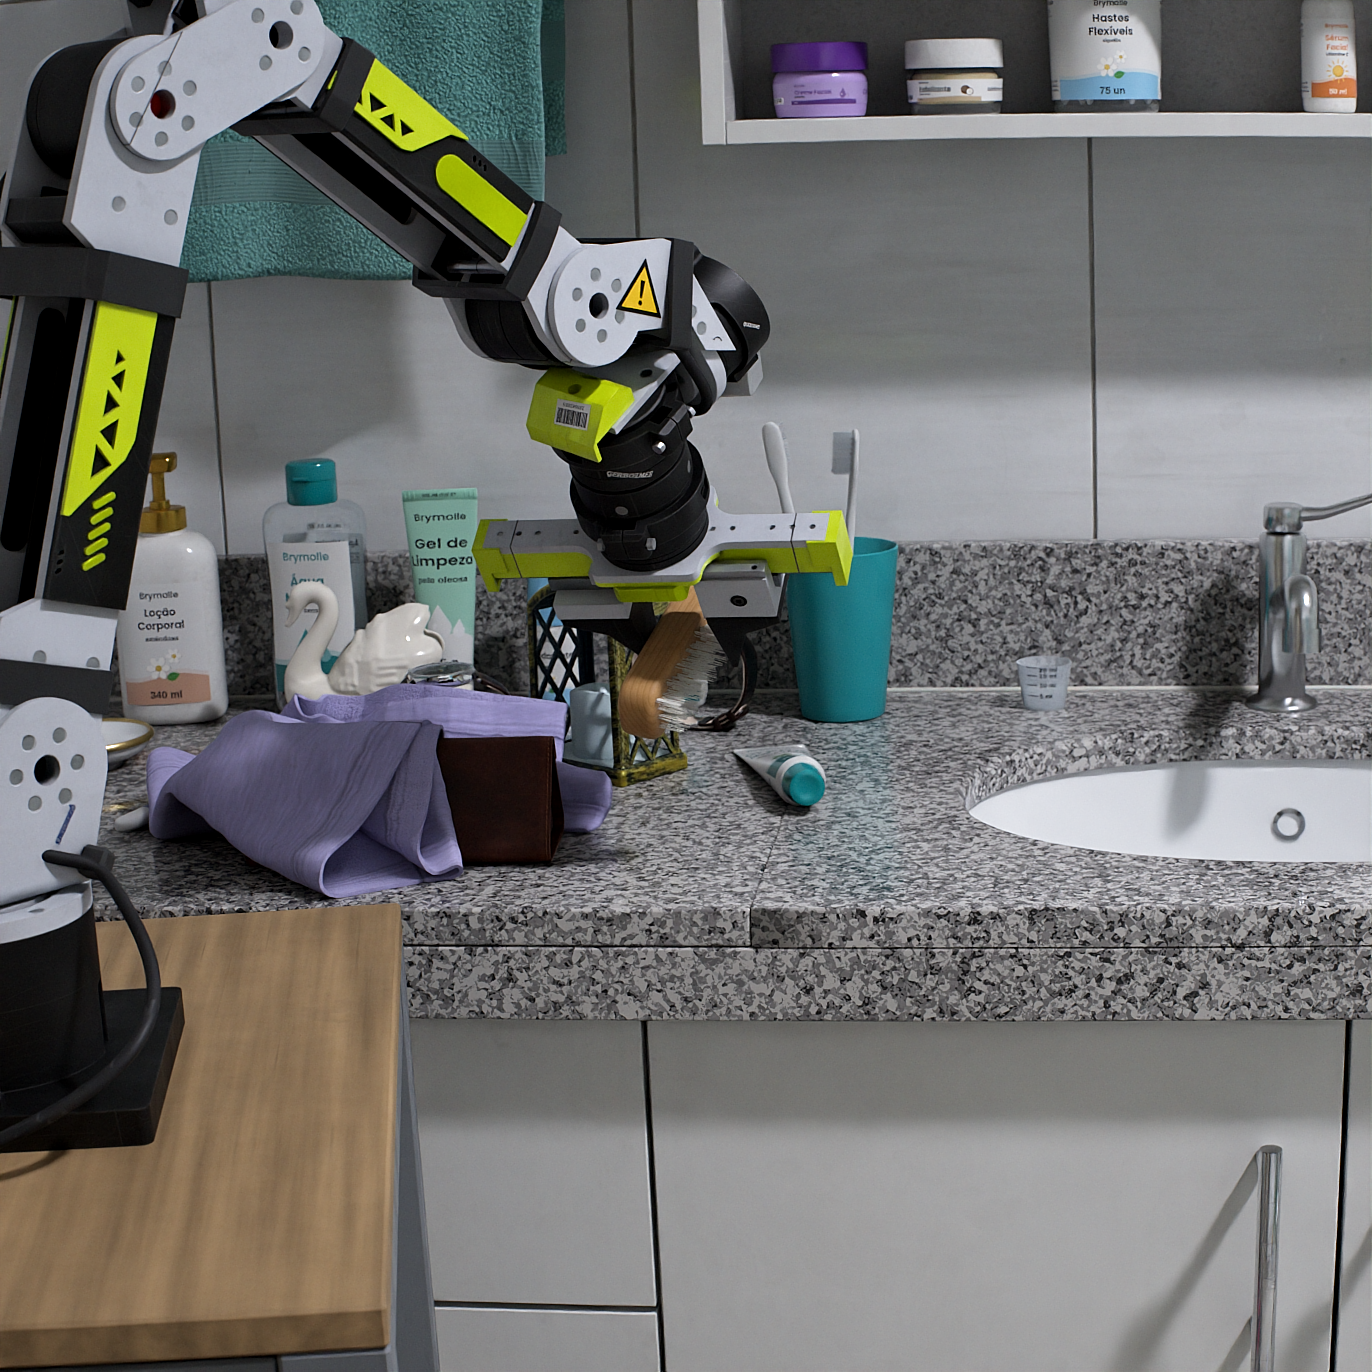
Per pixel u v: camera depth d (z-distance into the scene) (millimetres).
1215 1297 1341
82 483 960
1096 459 1711
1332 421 1689
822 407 1717
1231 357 1684
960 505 1726
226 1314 813
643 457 1188
